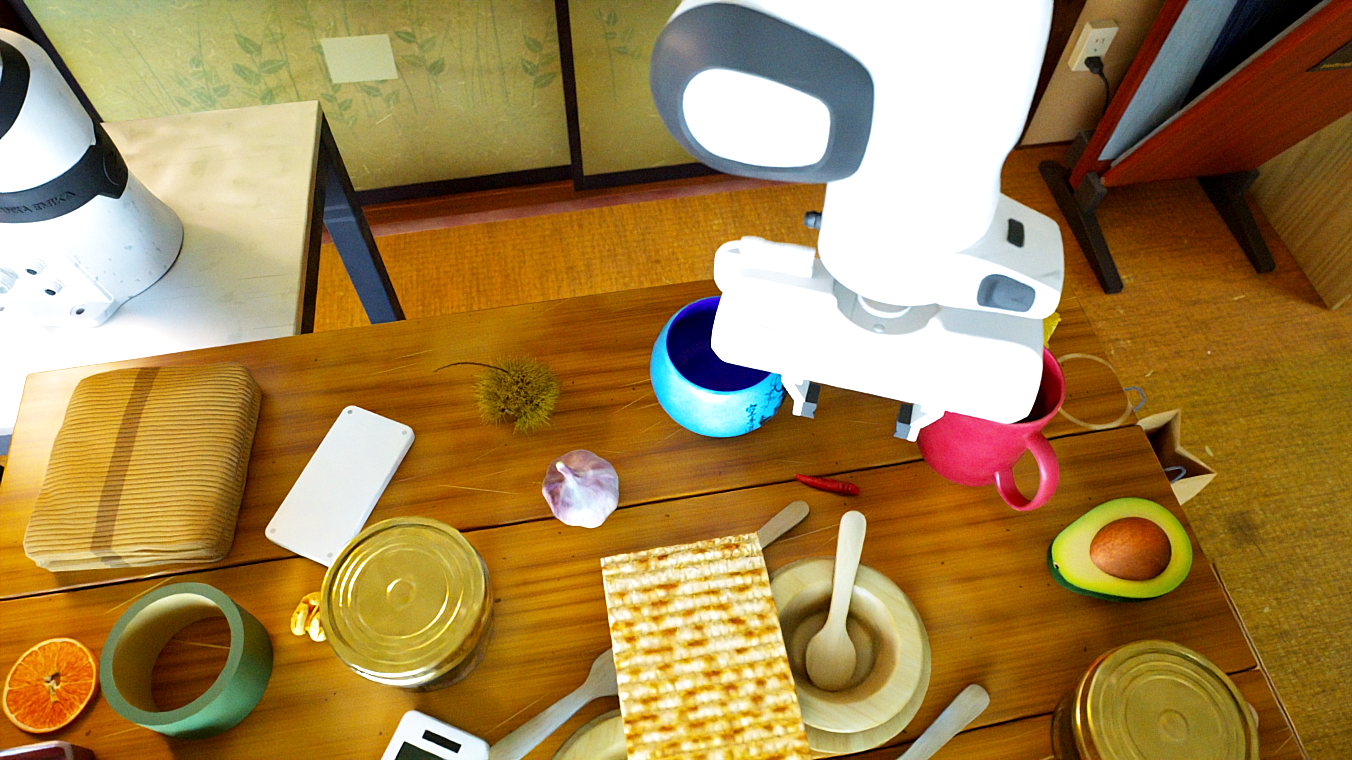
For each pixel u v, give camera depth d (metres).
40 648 0.586
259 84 1.455
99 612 0.604
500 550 0.635
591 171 1.723
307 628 0.595
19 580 0.615
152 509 0.604
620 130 1.645
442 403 0.696
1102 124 1.582
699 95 0.403
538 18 1.448
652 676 0.554
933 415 0.561
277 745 0.562
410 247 1.682
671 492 0.660
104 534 0.596
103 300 0.805
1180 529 0.606
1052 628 0.611
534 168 1.735
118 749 0.558
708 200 1.753
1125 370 1.562
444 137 1.628
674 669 0.556
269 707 0.574
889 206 0.423
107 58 1.360
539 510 0.651
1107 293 1.644
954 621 0.613
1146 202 1.776
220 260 0.847
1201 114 1.354
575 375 0.712
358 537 0.552
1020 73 0.369
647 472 0.668
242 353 0.718
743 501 0.658
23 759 0.543
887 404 0.702
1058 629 0.610
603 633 0.605
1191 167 1.599
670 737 0.533
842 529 0.589
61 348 0.792
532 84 1.561
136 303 0.819
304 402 0.695
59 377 0.703
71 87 1.389
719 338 0.556
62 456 0.628
